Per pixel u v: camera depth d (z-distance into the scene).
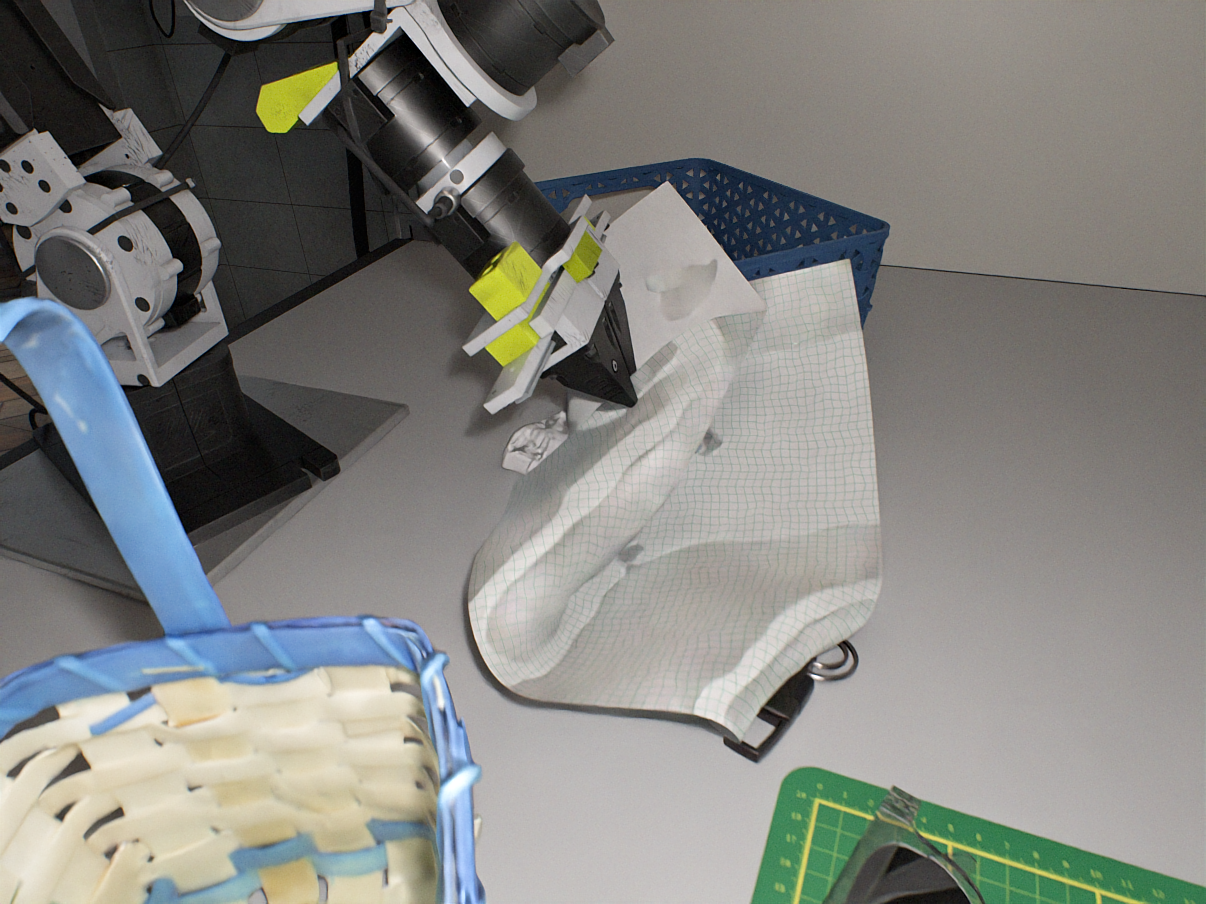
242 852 0.272
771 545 0.422
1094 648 0.372
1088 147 0.690
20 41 0.395
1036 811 0.304
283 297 2.322
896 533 0.449
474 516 0.478
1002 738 0.332
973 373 0.607
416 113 0.357
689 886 0.285
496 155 0.379
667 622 0.377
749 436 0.469
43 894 0.228
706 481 0.459
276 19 0.330
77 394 0.194
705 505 0.453
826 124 0.760
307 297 0.804
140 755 0.247
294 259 2.228
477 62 0.337
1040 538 0.440
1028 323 0.680
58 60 0.409
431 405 0.596
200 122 2.092
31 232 0.415
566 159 0.878
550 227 0.394
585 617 0.401
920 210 0.770
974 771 0.320
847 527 0.419
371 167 0.342
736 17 0.740
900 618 0.393
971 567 0.423
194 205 0.453
